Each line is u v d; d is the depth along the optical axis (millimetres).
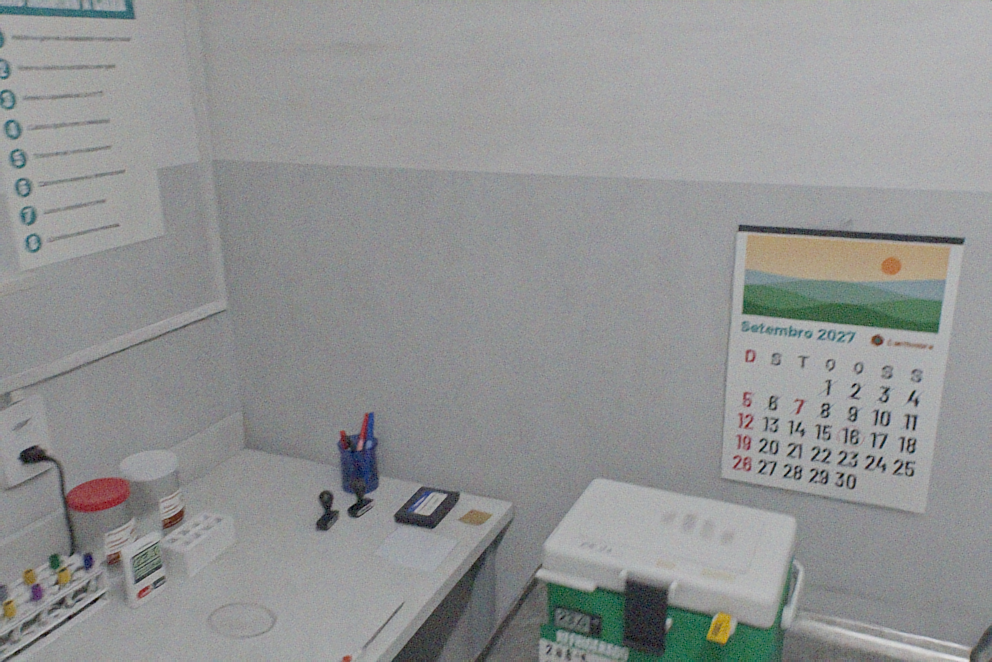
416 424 1701
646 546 1164
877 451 1348
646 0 1309
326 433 1802
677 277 1407
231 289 1799
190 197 1680
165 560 1424
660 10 1305
